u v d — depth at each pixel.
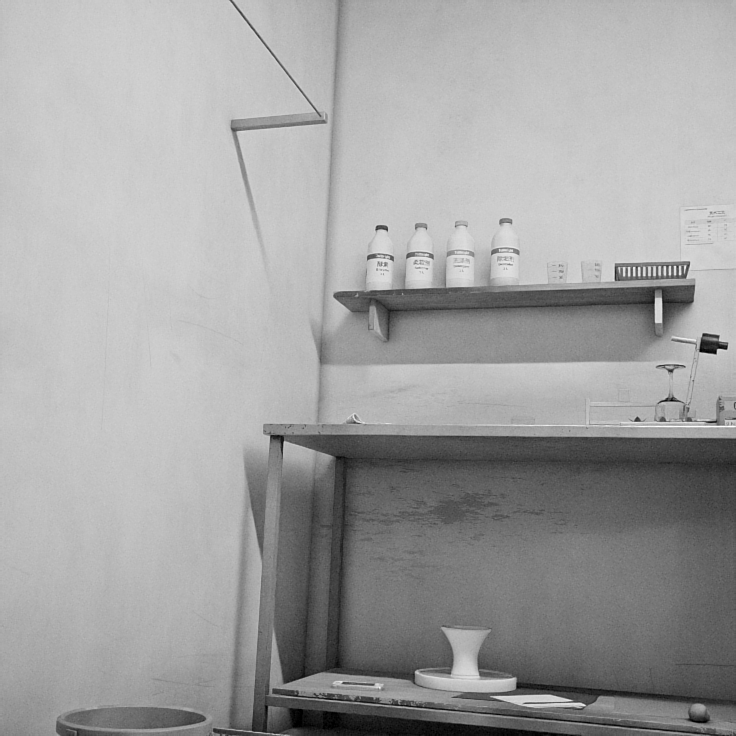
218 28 2.533
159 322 2.217
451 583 3.001
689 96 3.070
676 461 2.829
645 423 2.401
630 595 2.849
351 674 2.843
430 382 3.136
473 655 2.700
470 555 3.000
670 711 2.408
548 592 2.915
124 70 2.088
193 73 2.395
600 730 2.248
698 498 2.845
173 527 2.270
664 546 2.848
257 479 2.739
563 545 2.928
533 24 3.262
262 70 2.808
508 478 3.010
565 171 3.138
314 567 3.132
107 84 2.024
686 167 3.031
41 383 1.797
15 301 1.728
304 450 3.098
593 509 2.922
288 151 2.995
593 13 3.210
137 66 2.140
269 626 2.513
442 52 3.338
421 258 3.072
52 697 1.821
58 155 1.856
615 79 3.147
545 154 3.168
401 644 3.010
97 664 1.964
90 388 1.949
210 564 2.452
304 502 3.093
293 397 3.011
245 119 2.587
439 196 3.245
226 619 2.537
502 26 3.292
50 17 1.840
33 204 1.781
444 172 3.255
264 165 2.813
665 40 3.125
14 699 1.716
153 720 1.808
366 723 2.996
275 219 2.888
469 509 3.026
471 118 3.263
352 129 3.381
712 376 2.896
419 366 3.156
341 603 3.086
